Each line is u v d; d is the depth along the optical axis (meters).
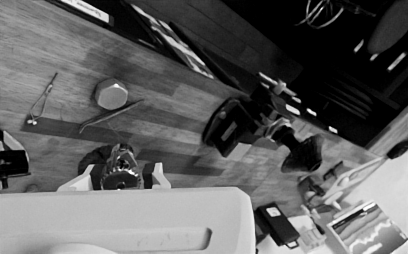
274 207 1.516
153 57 0.552
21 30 0.411
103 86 0.517
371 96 1.987
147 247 0.151
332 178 1.820
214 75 1.088
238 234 0.154
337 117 2.701
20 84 0.459
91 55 0.487
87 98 0.537
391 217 2.206
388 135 1.820
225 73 1.104
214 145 0.783
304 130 1.124
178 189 0.192
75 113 0.545
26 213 0.173
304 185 1.515
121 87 0.528
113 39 0.488
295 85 2.205
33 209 0.176
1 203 0.182
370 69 1.927
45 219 0.168
